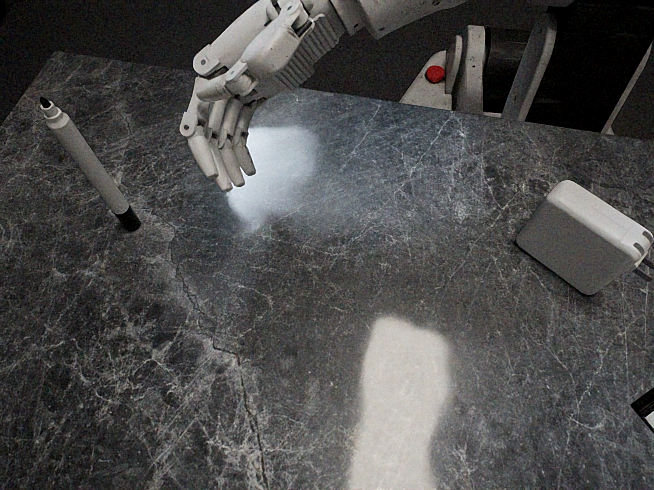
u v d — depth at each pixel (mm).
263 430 349
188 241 428
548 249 395
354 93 1517
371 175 464
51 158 474
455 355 377
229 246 425
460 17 1705
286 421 352
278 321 391
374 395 362
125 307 396
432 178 463
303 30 280
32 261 417
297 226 436
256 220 439
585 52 577
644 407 353
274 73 279
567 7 560
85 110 506
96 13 1712
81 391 363
